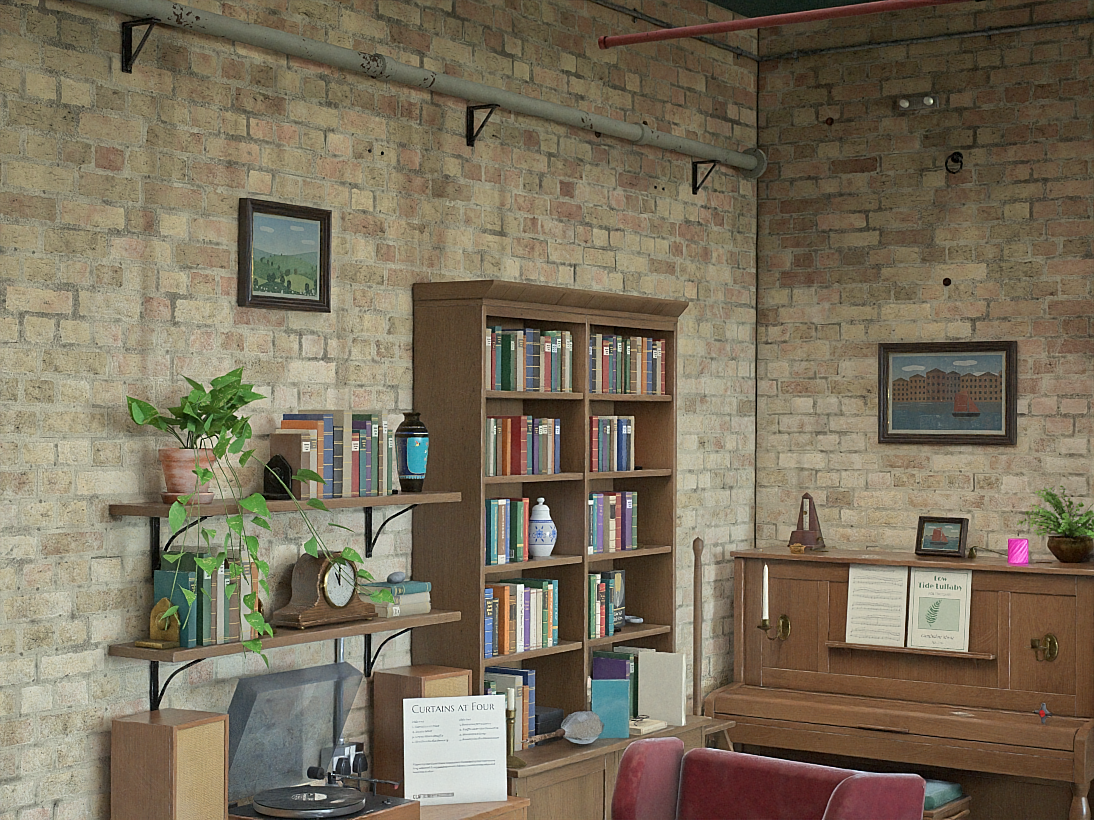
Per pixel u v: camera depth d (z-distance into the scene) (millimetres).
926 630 6797
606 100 6656
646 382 6414
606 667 6381
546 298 5809
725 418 7421
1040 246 6965
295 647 5257
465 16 5929
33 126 4456
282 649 5210
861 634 6938
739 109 7520
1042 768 6324
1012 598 6652
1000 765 6407
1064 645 6544
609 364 6217
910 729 6597
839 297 7434
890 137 7312
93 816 4624
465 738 5380
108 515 4661
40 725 4480
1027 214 6995
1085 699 6494
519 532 5763
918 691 6846
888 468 7308
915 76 7255
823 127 7476
